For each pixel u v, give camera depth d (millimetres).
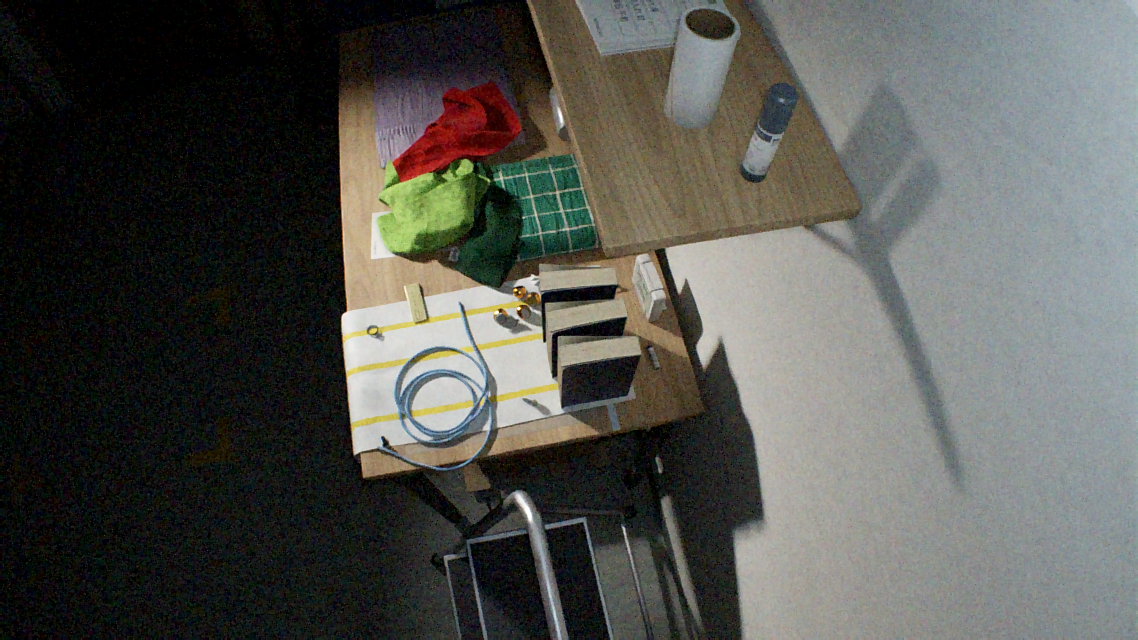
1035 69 287
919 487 490
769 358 779
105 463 1712
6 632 1459
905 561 522
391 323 1087
